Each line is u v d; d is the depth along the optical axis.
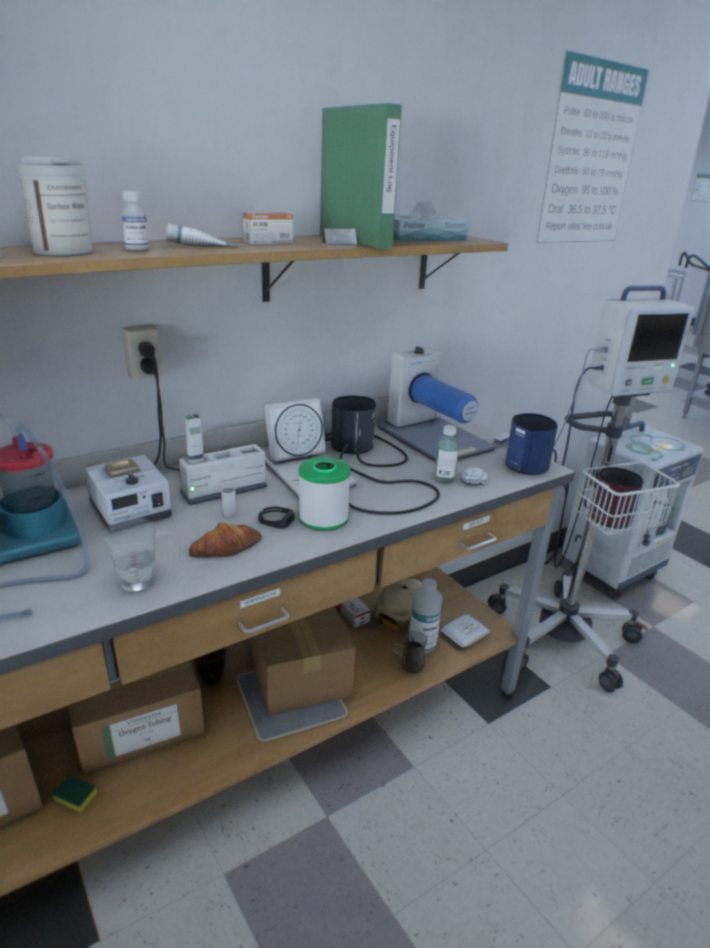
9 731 1.335
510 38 1.697
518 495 1.599
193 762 1.520
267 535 1.354
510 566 2.775
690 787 1.799
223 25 1.299
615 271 2.363
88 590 1.157
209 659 1.787
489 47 1.673
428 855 1.595
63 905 1.438
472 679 2.164
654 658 2.289
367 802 1.726
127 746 1.498
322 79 1.462
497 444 1.835
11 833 1.329
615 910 1.481
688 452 2.417
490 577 2.708
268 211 1.523
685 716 2.043
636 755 1.898
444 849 1.611
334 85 1.484
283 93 1.427
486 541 1.563
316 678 1.650
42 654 1.027
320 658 1.622
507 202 1.931
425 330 1.957
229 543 1.266
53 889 1.469
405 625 1.969
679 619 2.498
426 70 1.599
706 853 1.616
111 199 1.320
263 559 1.273
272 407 1.581
